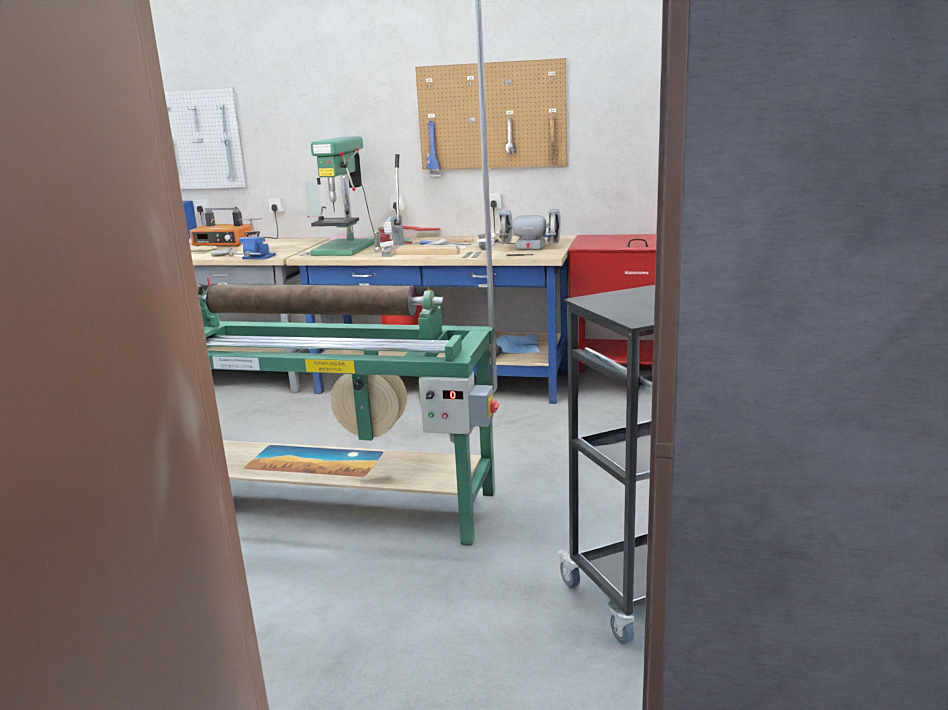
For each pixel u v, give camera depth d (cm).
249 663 216.8
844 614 166.2
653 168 458.8
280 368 307.2
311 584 295.2
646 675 187.4
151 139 162.7
